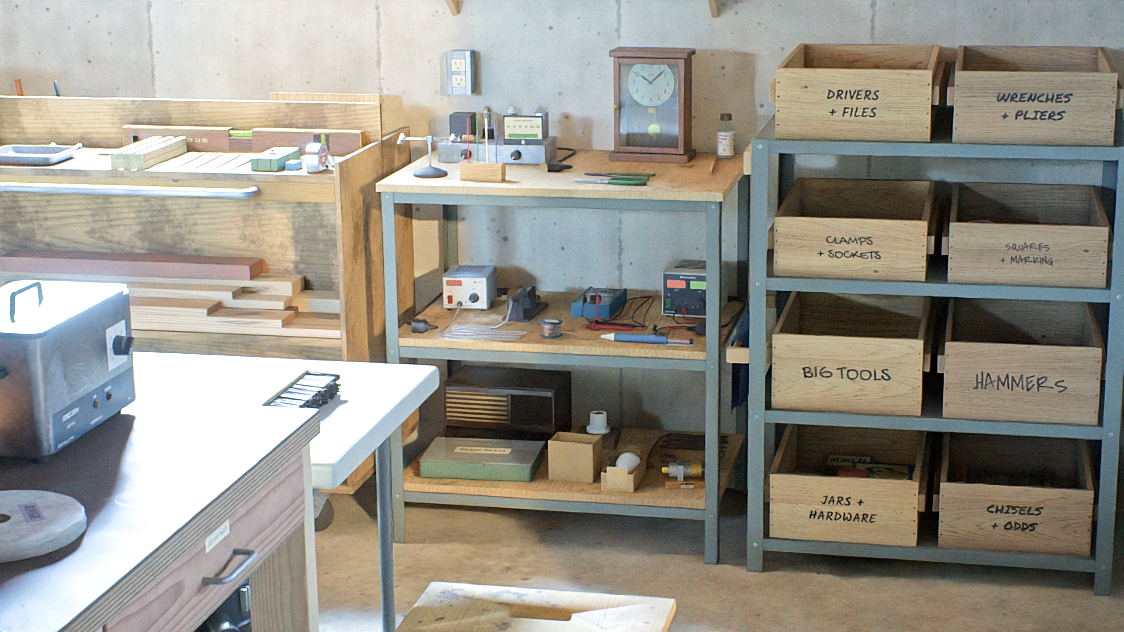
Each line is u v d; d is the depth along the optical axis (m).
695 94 4.709
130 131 4.726
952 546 4.280
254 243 4.774
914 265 4.149
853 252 4.170
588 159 4.647
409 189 4.349
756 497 4.327
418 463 4.678
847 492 4.294
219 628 3.070
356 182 4.472
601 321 4.531
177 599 2.296
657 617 2.983
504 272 4.923
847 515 4.307
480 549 4.531
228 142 4.678
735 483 4.911
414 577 4.365
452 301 4.685
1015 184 4.540
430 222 4.934
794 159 4.695
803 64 4.569
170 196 4.398
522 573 4.381
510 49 4.780
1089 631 4.027
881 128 4.094
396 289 4.422
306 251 4.749
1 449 2.487
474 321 4.596
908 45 4.520
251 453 2.534
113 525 2.276
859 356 4.218
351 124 4.645
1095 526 4.400
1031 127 4.023
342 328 4.441
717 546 4.405
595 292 4.722
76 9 5.001
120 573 2.127
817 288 4.186
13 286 2.697
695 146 4.739
